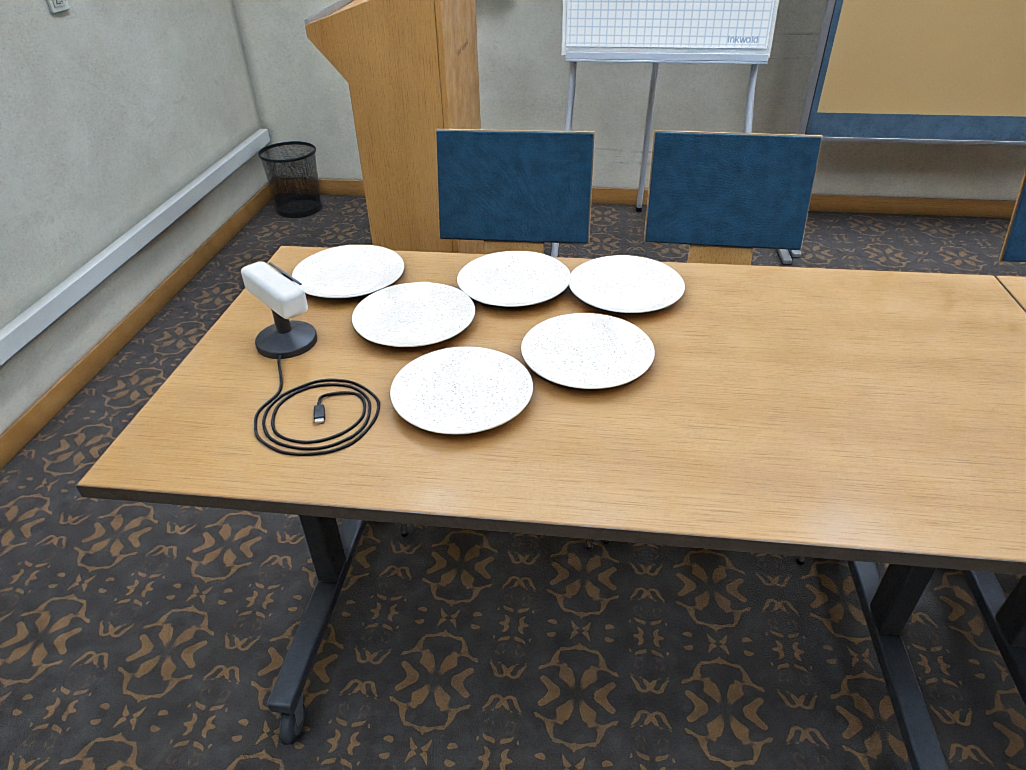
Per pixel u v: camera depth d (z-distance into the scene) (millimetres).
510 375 1074
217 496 900
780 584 1666
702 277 1336
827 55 2650
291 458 953
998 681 1466
